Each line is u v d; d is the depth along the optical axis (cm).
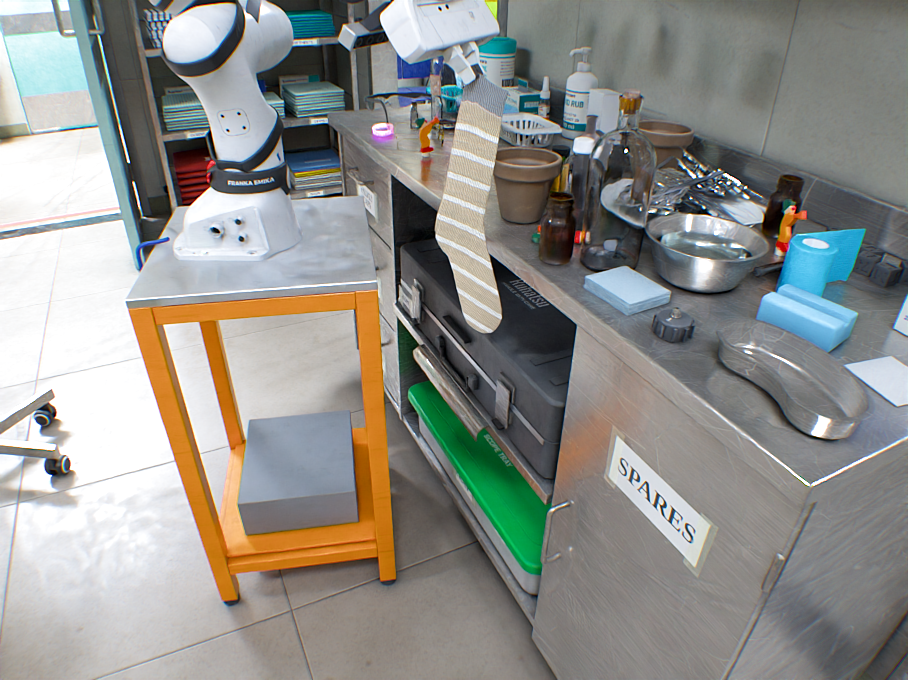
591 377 79.0
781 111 103.2
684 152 101.0
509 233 94.3
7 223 320.7
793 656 77.6
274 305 97.1
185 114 268.2
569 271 83.6
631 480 75.9
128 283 262.1
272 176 101.4
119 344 221.7
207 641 126.4
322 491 129.7
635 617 81.8
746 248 81.3
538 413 96.6
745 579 61.2
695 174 98.1
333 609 133.6
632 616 82.5
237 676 120.2
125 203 255.9
